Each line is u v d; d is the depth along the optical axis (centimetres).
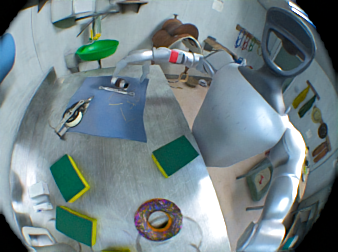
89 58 50.3
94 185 21.6
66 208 15.1
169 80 207.0
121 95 39.1
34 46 16.1
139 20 107.8
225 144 23.6
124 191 22.5
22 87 16.4
